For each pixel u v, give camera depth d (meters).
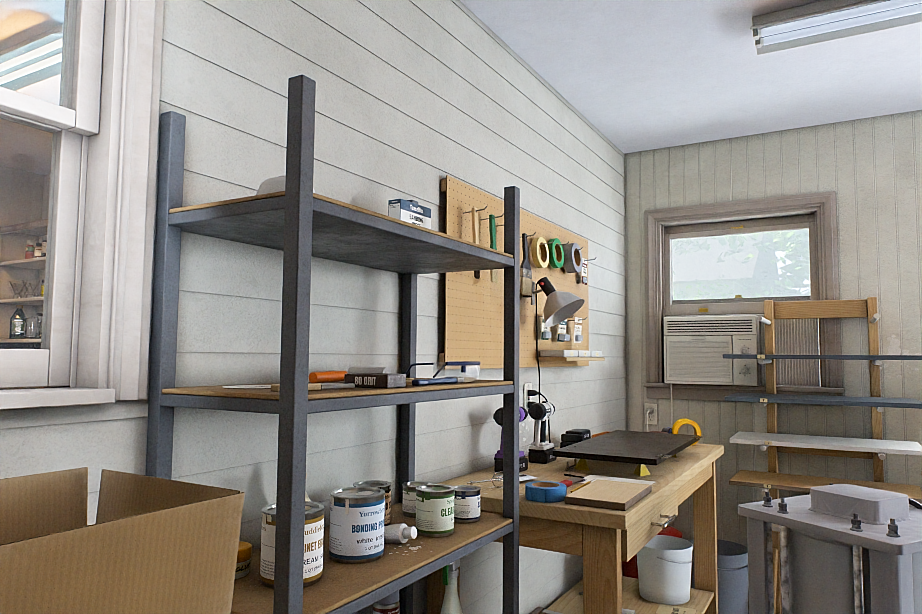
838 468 3.177
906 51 2.521
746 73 2.728
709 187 3.565
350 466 1.638
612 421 3.479
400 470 1.808
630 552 1.681
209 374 1.283
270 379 1.418
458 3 2.177
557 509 1.681
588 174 3.267
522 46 2.507
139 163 1.151
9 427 0.972
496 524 1.575
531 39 2.451
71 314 1.121
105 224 1.107
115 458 1.113
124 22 1.146
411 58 1.928
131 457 1.137
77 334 1.123
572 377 2.988
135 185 1.144
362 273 1.703
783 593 1.751
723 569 3.006
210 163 1.298
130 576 0.686
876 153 3.186
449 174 2.100
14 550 0.587
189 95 1.260
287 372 1.001
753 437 3.021
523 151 2.600
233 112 1.351
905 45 2.473
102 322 1.096
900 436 3.061
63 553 0.624
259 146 1.412
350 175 1.673
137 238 1.143
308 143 1.034
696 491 2.867
